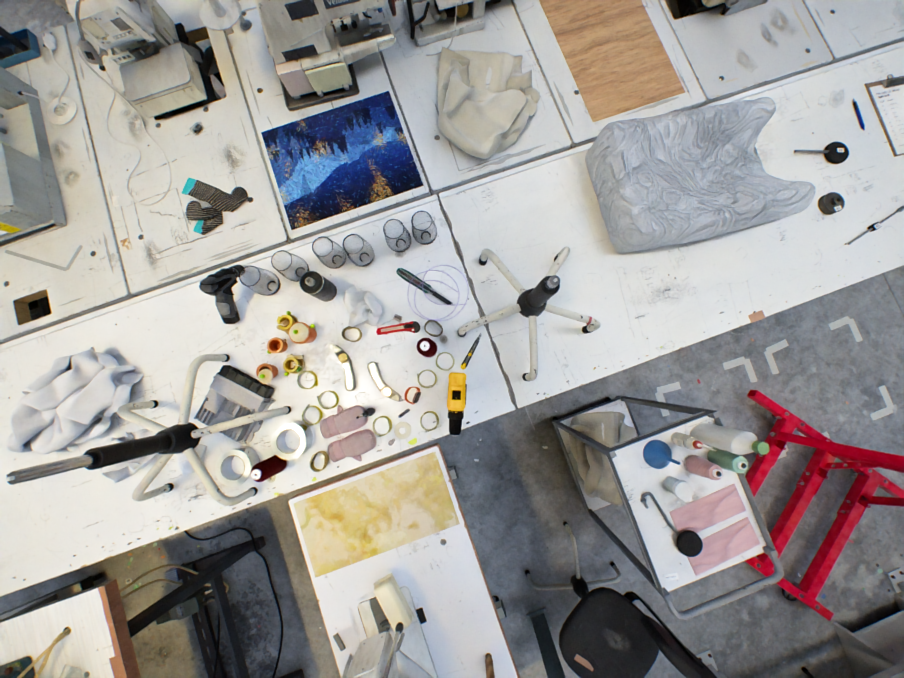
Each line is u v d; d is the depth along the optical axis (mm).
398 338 1076
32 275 1082
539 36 1181
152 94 1040
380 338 1076
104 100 1150
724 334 1864
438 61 1169
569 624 1249
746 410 1820
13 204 969
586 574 1728
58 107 1146
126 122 1141
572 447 1633
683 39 1182
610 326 1083
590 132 1142
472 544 1013
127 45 1042
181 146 1132
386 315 1084
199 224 1098
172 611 1570
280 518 1752
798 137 1156
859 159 1149
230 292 1018
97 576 1683
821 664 1683
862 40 1186
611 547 1742
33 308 1749
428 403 1055
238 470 1031
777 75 1168
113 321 1079
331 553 1004
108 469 961
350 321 1040
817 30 1189
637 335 1080
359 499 1021
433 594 995
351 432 1044
